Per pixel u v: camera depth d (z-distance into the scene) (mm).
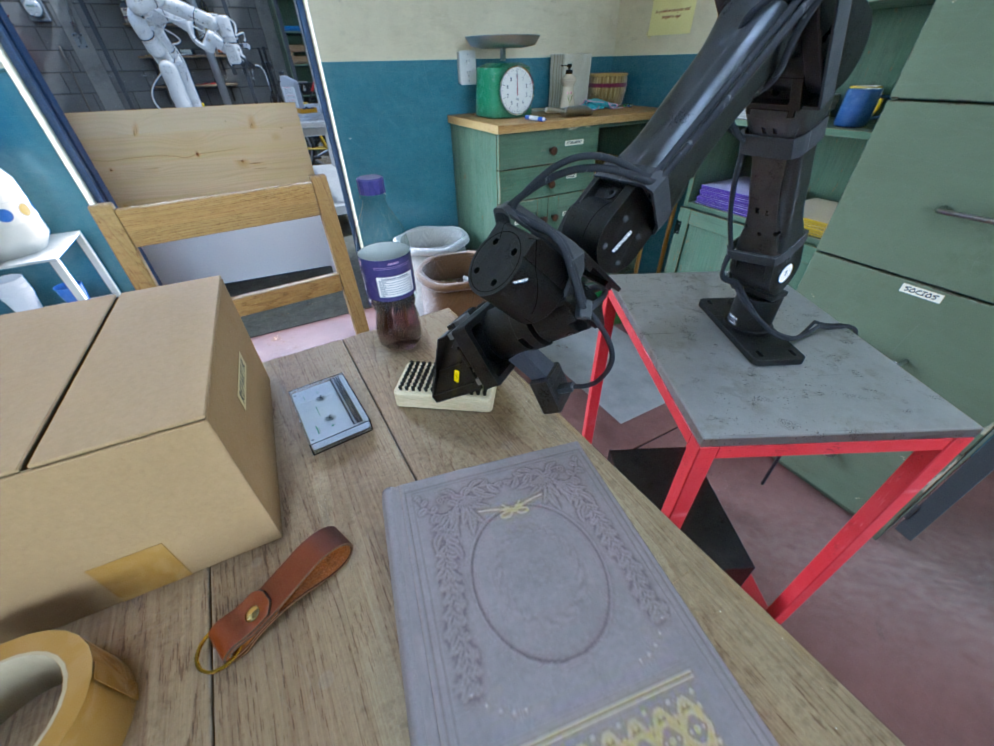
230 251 2224
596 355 927
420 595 275
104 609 318
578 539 310
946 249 802
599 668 243
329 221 917
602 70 2068
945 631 930
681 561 340
